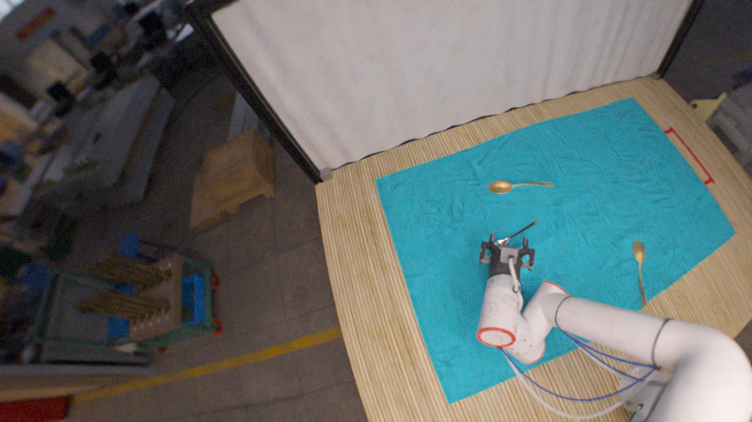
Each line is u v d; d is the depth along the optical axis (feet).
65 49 13.123
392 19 2.134
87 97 10.326
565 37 2.914
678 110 3.709
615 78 3.976
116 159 5.866
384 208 3.151
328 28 1.971
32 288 2.480
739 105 3.185
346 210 3.172
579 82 3.781
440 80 2.957
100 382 3.445
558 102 3.822
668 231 2.770
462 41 2.603
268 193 6.552
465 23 2.437
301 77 2.245
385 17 2.088
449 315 2.556
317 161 3.287
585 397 2.073
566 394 2.110
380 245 2.943
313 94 2.454
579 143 3.438
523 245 2.312
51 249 5.712
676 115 3.654
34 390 2.336
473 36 2.598
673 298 2.407
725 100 3.198
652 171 3.173
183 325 3.805
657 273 2.557
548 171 3.257
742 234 2.628
